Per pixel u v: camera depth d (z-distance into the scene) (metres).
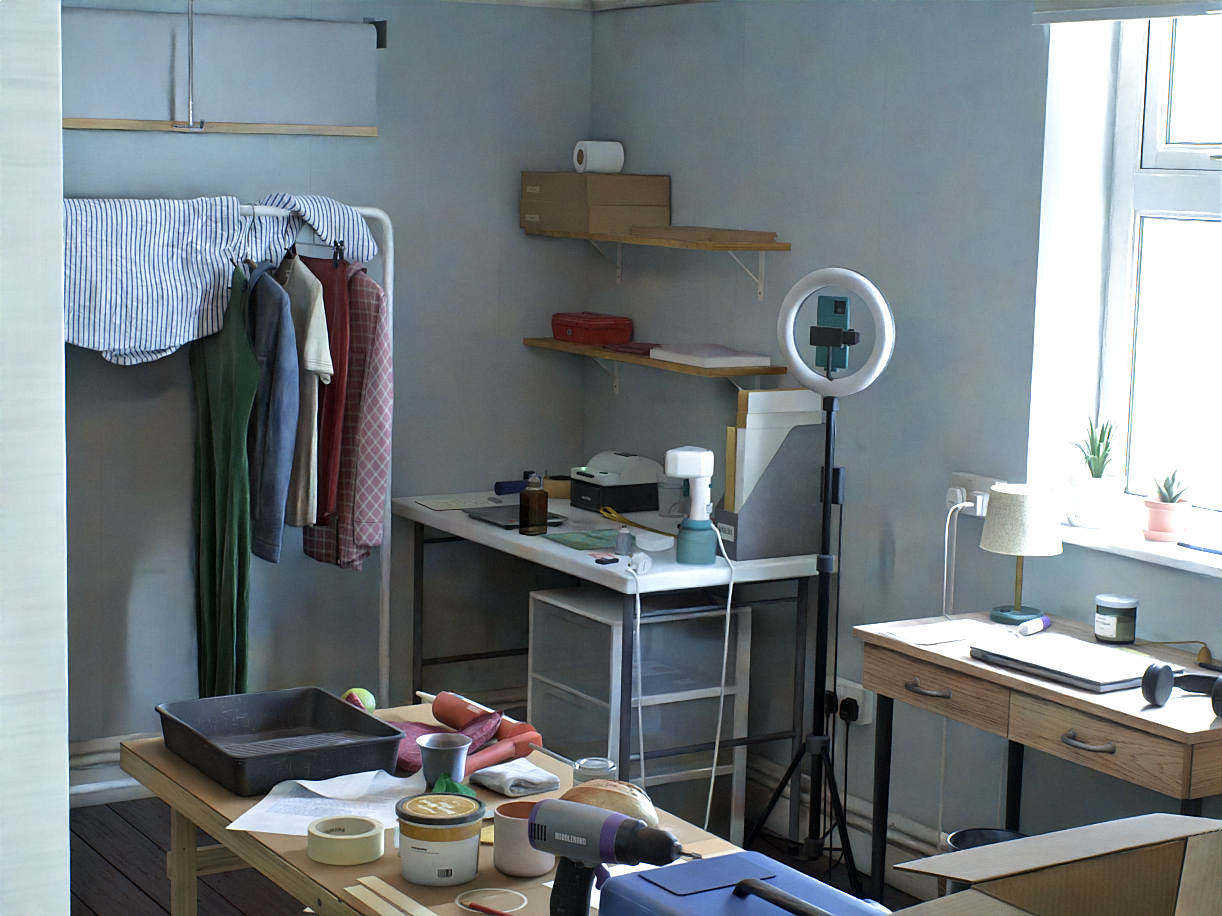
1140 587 4.364
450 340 5.900
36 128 0.869
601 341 5.794
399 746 3.253
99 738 5.519
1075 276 4.625
